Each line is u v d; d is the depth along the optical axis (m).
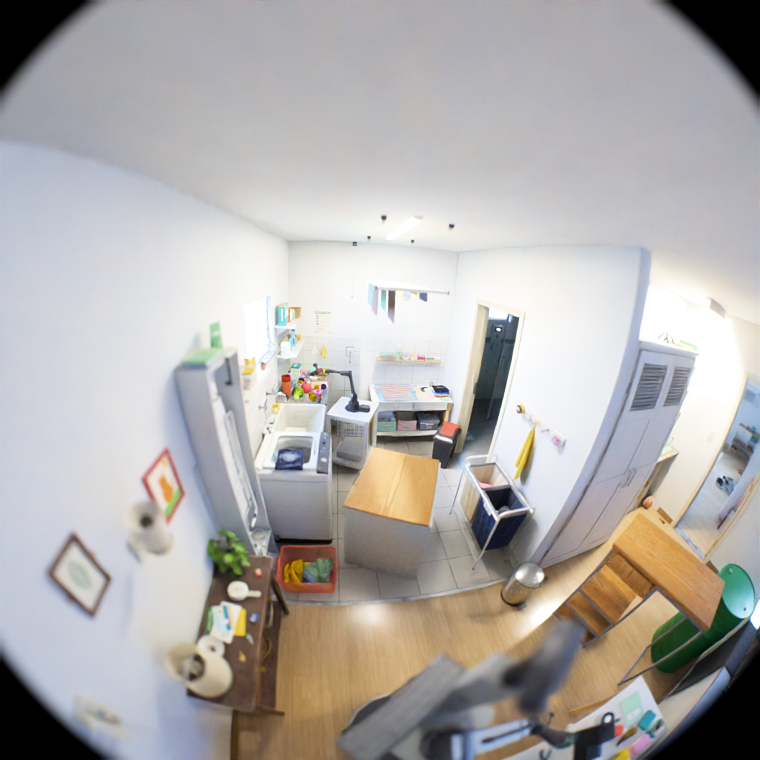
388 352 3.952
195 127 0.416
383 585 1.911
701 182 0.241
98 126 0.232
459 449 3.761
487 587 1.848
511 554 2.086
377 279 3.615
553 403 1.833
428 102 0.398
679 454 2.082
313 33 0.197
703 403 1.799
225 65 0.231
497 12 0.122
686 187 0.304
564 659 0.234
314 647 1.337
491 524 1.928
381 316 3.800
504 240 2.027
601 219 0.851
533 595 1.694
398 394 3.785
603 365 1.360
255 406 2.267
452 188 0.974
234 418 1.542
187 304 1.113
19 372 0.268
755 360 1.034
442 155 0.669
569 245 1.572
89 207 0.411
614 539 2.058
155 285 0.841
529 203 0.958
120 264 0.617
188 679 0.542
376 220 1.860
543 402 1.952
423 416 4.016
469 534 2.438
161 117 0.321
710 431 1.647
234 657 0.729
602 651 0.972
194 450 1.167
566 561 1.962
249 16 0.132
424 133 0.544
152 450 0.842
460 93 0.347
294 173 0.873
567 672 0.241
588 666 0.901
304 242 3.331
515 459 2.277
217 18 0.115
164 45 0.124
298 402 3.062
